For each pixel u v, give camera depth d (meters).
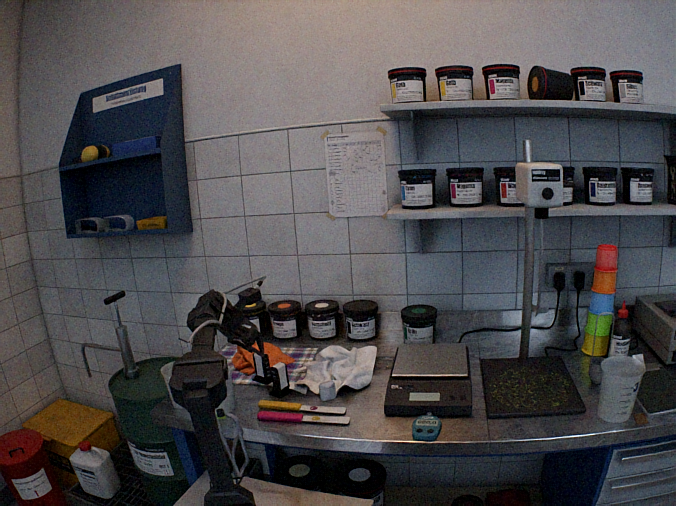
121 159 1.570
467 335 1.515
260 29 1.510
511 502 1.465
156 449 1.436
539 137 1.390
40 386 1.986
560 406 0.971
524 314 1.199
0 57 1.655
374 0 1.405
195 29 1.560
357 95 1.494
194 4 1.538
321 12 1.452
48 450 1.766
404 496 1.644
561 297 1.484
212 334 0.862
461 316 1.559
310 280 1.673
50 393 2.055
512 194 1.282
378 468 1.587
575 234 1.429
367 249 1.602
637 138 1.303
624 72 1.128
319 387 1.150
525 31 1.319
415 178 1.333
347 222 1.597
